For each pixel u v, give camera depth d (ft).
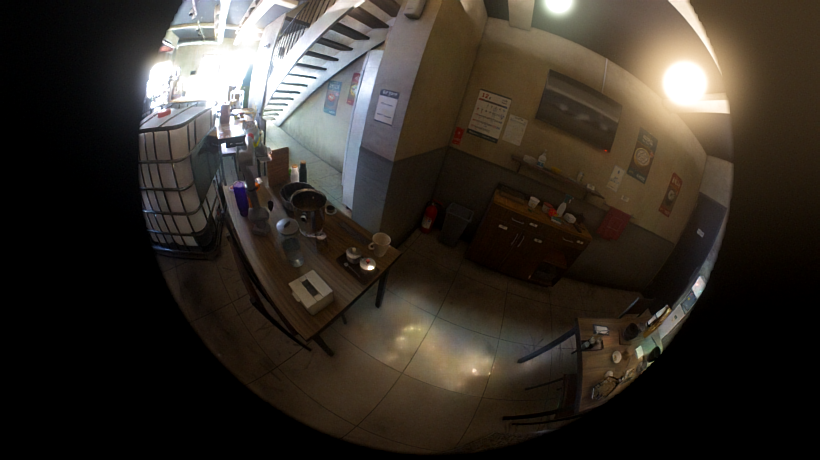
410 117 3.639
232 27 5.210
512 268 5.405
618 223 4.443
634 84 3.666
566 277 5.736
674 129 2.815
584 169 5.158
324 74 8.959
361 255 2.589
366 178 4.043
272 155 2.974
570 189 5.460
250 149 1.521
